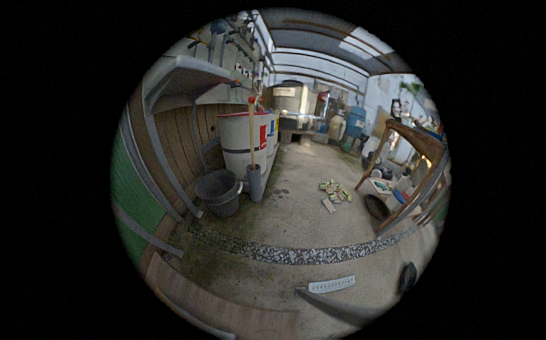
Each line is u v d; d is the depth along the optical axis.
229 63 0.428
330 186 0.931
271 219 0.649
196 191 0.455
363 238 0.516
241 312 0.109
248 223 0.604
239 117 0.473
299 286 0.317
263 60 0.836
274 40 0.844
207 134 0.717
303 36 0.630
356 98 1.707
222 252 0.419
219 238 0.486
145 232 0.126
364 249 0.449
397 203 0.407
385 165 2.023
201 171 0.735
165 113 0.256
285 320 0.100
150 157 0.240
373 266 0.323
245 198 0.769
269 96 1.463
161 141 0.297
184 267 0.259
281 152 1.543
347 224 0.629
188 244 0.382
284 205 0.755
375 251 0.412
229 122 0.485
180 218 0.456
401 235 0.435
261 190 0.722
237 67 0.454
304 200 0.811
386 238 0.465
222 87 0.524
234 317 0.085
